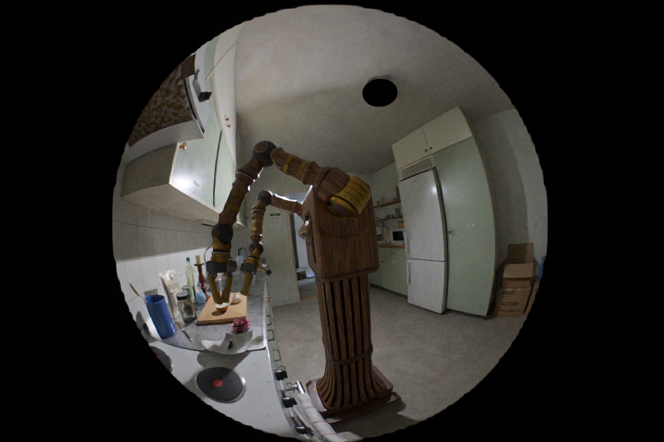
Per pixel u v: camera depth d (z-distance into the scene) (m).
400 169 2.108
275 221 2.596
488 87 0.473
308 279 3.995
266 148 0.430
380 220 3.177
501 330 0.585
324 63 0.780
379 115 1.472
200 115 0.274
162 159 0.280
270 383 0.224
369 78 0.944
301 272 4.046
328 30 0.452
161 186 0.291
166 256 0.566
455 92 0.864
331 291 0.555
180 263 0.724
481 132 1.194
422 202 1.732
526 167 0.638
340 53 0.684
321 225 0.517
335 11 0.232
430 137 1.533
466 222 1.278
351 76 0.929
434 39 0.289
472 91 0.720
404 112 1.384
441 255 1.516
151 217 0.444
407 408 0.392
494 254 0.962
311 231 0.564
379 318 1.789
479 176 1.074
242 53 0.502
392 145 2.152
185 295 0.437
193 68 0.098
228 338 0.385
